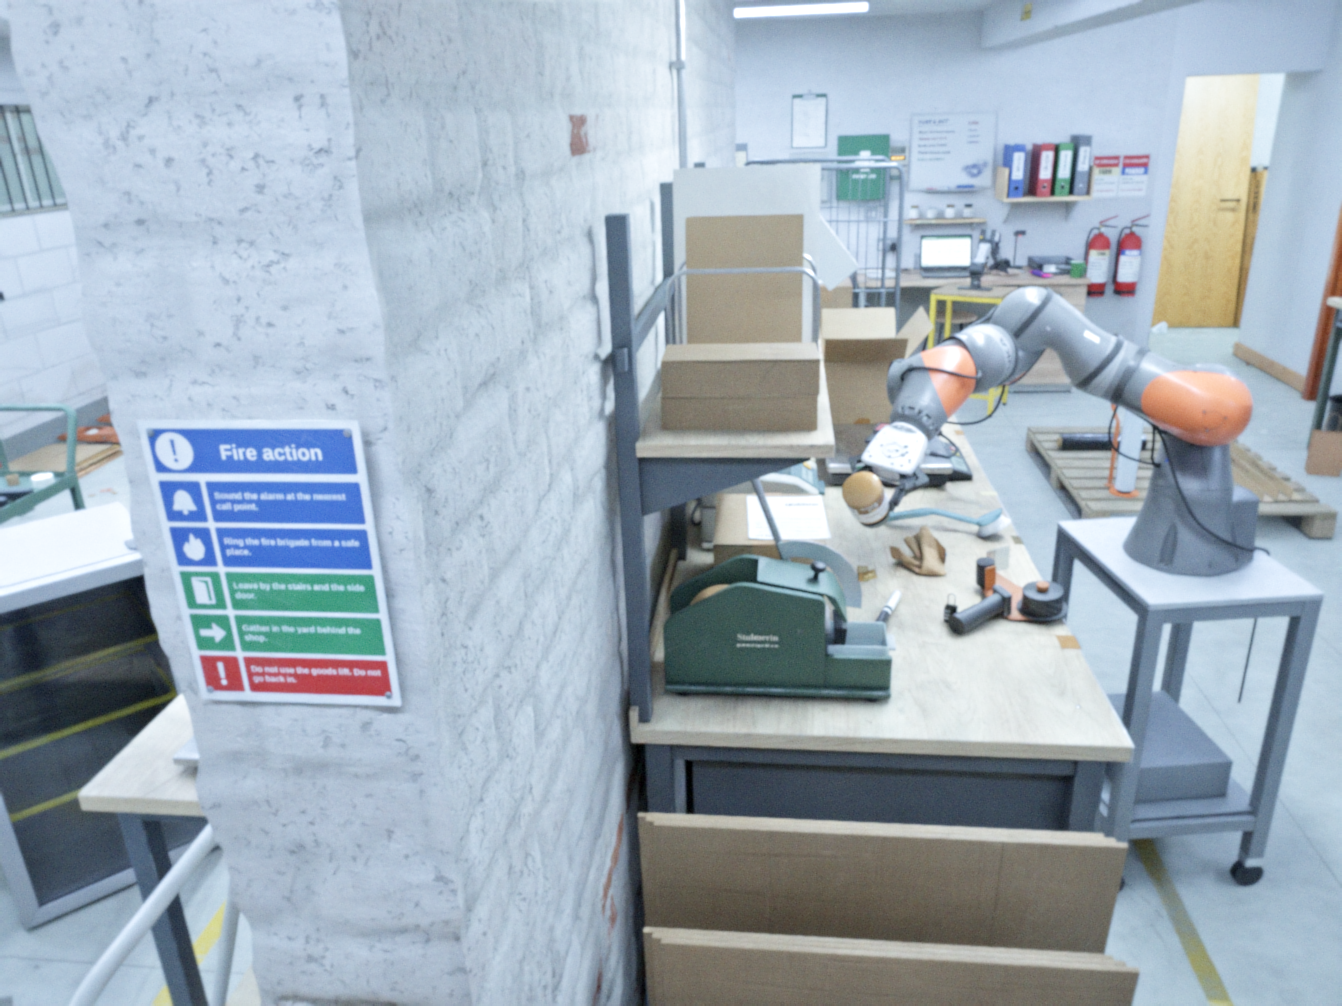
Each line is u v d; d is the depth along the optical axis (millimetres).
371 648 689
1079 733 1476
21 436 5837
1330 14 5965
